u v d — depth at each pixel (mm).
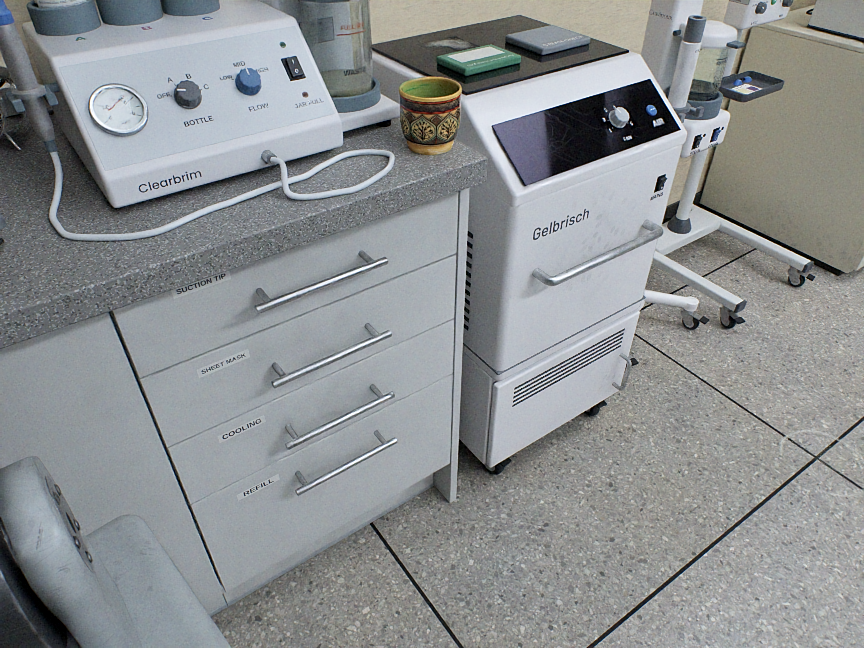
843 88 1984
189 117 817
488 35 1318
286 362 969
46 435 798
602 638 1270
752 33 2148
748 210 2398
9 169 902
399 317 1064
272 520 1152
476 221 1145
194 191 853
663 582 1360
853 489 1543
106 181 765
